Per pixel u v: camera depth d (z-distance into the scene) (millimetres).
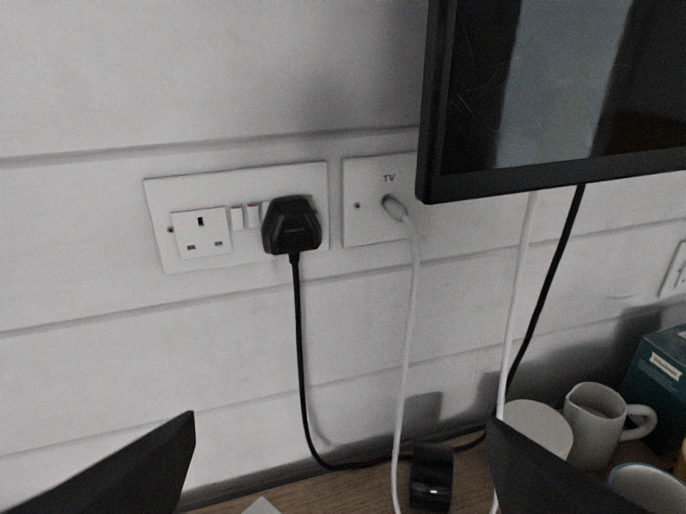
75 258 369
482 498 525
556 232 510
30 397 419
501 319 555
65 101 314
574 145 284
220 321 439
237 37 325
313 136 380
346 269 452
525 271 526
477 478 546
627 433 561
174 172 358
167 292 407
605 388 555
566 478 89
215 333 444
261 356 474
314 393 524
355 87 367
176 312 420
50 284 373
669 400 542
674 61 275
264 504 520
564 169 291
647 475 449
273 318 455
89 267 376
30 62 298
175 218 367
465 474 551
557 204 490
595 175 301
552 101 264
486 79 245
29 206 340
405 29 356
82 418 447
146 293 402
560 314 583
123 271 386
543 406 542
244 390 490
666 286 610
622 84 272
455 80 240
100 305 395
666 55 271
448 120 251
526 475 97
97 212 356
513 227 488
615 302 604
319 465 595
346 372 522
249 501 524
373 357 523
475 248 487
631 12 251
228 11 316
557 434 508
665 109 291
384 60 363
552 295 560
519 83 252
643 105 284
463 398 610
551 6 236
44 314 384
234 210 374
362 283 466
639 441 589
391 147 401
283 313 456
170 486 104
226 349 457
